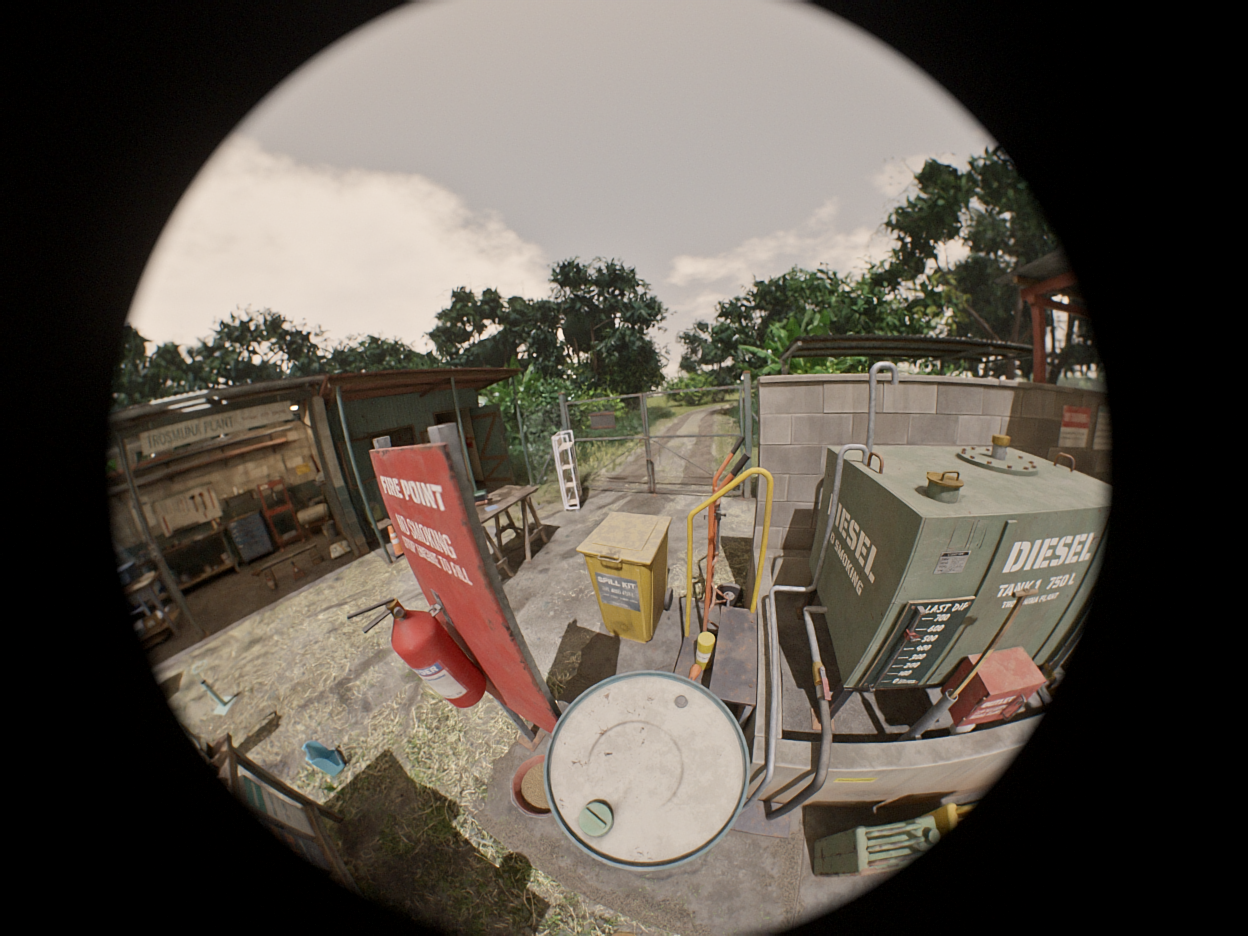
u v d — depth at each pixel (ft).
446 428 1.342
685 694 2.079
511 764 2.810
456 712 3.698
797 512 4.906
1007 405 2.085
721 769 1.291
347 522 9.657
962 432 2.808
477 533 1.528
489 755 2.929
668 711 1.928
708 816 0.946
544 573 8.656
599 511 13.383
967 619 1.114
